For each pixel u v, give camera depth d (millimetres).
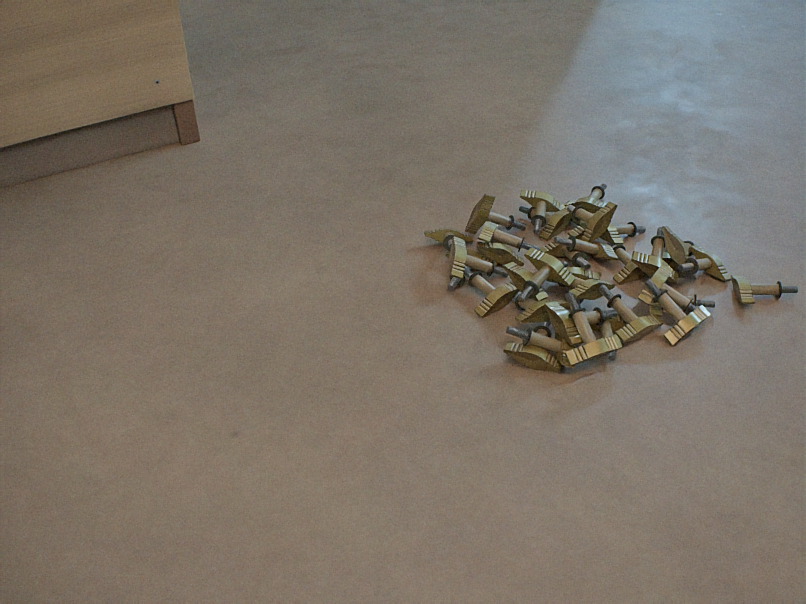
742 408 796
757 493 711
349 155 1269
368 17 1818
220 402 841
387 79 1511
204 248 1077
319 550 690
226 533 707
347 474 756
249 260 1048
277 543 697
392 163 1240
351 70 1558
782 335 880
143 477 763
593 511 708
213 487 750
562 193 1145
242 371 878
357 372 868
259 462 773
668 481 729
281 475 759
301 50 1666
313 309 959
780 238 1032
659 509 705
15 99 1179
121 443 799
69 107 1220
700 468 739
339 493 739
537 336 853
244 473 762
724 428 776
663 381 833
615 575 654
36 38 1150
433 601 645
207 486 751
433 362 875
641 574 653
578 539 685
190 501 738
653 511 703
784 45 1596
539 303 897
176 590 661
